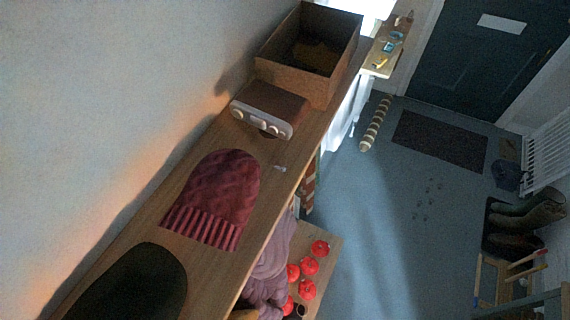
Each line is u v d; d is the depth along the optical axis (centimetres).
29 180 32.5
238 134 60.4
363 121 302.3
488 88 277.1
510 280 206.0
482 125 299.5
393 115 307.0
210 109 60.3
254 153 57.7
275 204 51.6
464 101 295.9
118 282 41.7
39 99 30.4
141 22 38.0
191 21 46.2
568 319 126.1
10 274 34.5
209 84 56.7
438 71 286.3
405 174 266.7
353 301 207.7
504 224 232.4
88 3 31.3
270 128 52.8
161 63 43.7
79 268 43.9
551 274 202.8
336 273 218.4
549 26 221.7
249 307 95.8
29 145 31.2
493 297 209.3
